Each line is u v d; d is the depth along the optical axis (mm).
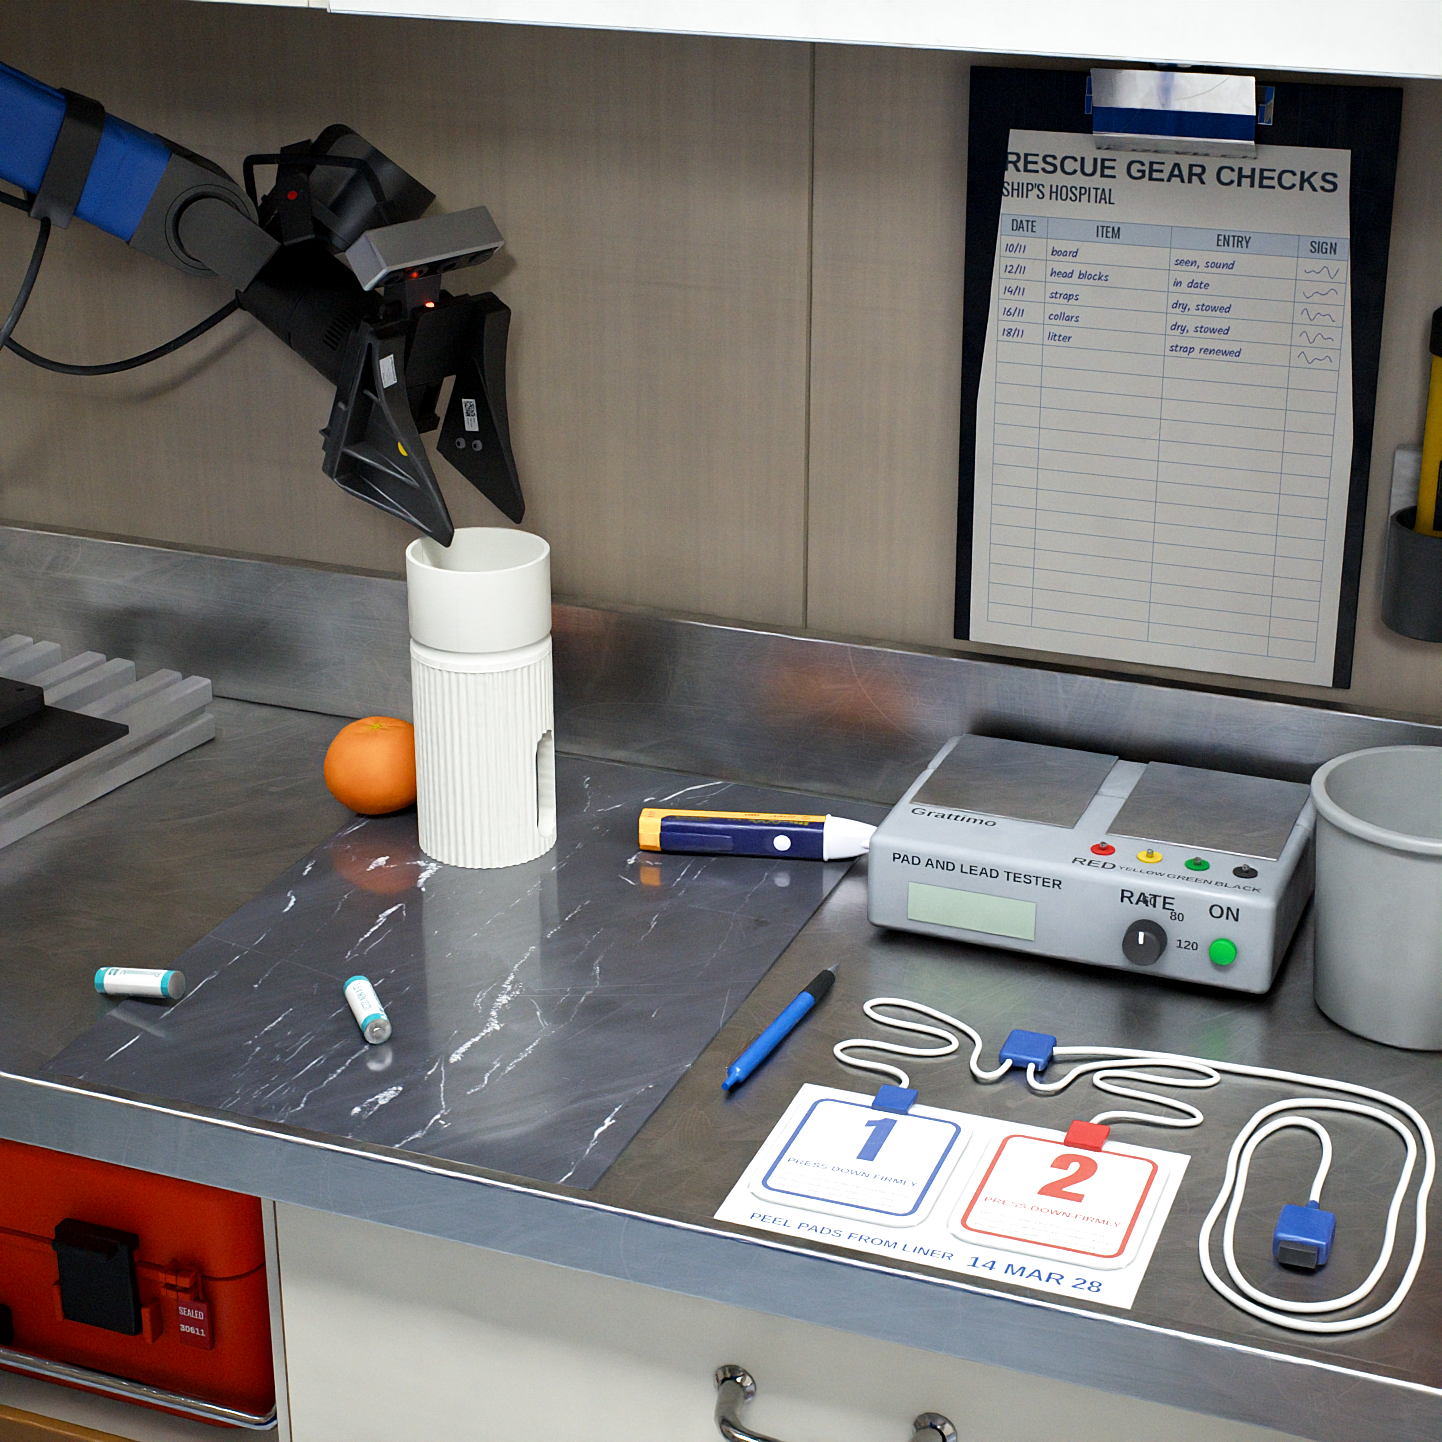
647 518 1644
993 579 1556
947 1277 1146
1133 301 1468
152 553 1760
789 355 1571
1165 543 1510
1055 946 1425
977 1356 1150
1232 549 1497
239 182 1665
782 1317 1182
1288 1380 1097
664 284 1584
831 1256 1161
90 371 1578
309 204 1519
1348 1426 1094
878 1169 1240
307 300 1532
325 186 1534
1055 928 1421
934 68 1479
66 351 1758
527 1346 1278
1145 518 1509
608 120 1560
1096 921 1411
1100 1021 1377
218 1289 1469
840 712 1615
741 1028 1370
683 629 1635
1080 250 1469
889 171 1509
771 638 1615
